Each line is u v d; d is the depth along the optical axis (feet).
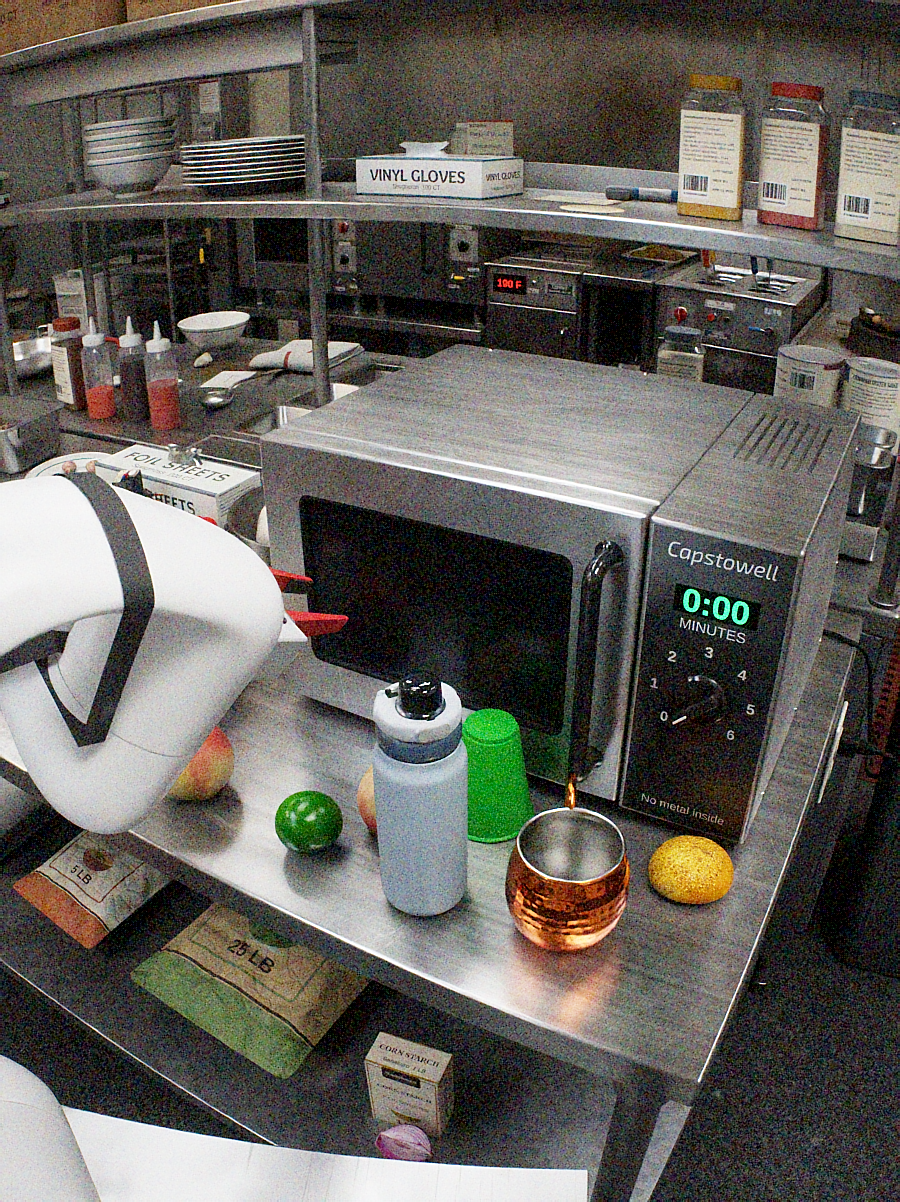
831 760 3.515
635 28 11.525
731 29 10.916
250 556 1.238
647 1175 3.685
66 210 5.300
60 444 5.857
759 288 10.784
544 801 2.941
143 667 1.138
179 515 1.174
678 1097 2.077
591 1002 2.251
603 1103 4.054
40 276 18.090
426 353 15.616
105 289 15.368
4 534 0.919
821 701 3.382
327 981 4.352
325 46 4.525
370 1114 4.008
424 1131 3.755
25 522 0.941
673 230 3.693
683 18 11.145
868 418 5.396
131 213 5.054
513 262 11.530
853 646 3.698
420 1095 3.716
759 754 2.502
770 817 2.844
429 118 13.638
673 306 10.637
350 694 3.190
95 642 1.153
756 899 2.541
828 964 5.710
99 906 4.830
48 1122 0.981
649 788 2.739
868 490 4.589
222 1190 1.756
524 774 2.786
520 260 11.677
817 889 4.800
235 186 4.882
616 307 12.351
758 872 2.636
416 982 2.362
